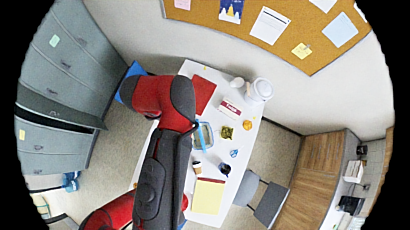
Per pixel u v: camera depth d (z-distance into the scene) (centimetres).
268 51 66.6
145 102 25.3
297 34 46.1
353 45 27.4
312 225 79.1
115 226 23.6
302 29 41.8
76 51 75.3
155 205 16.2
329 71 53.7
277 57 67.0
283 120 151.9
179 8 57.6
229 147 93.1
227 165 89.0
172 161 18.9
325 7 23.8
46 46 36.7
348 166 74.9
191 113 23.1
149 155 19.0
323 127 116.4
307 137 158.0
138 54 127.5
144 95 24.5
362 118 60.8
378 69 19.7
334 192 75.0
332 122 97.5
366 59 25.6
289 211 126.2
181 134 20.6
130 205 35.0
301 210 108.4
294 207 122.2
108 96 153.0
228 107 95.6
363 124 64.6
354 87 47.5
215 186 85.9
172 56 113.1
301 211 107.4
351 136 87.0
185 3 53.2
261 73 90.6
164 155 18.6
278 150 170.1
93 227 14.6
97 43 96.8
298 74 72.2
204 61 104.9
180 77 24.2
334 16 24.1
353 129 82.2
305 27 39.9
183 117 21.7
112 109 164.6
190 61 105.5
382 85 22.0
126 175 148.1
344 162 80.0
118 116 163.4
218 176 88.3
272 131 175.2
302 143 171.5
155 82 23.9
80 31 67.5
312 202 99.5
